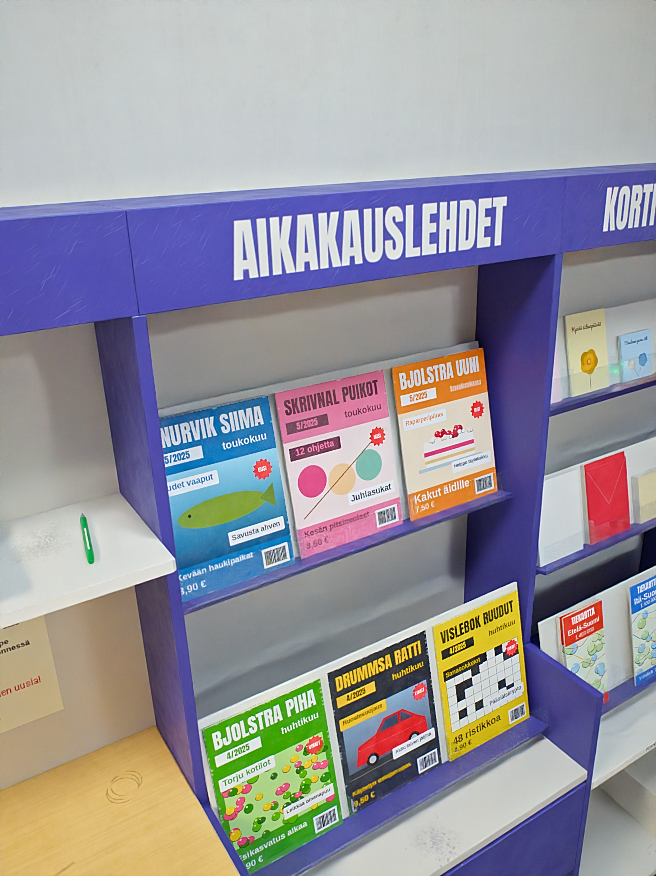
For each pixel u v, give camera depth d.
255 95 1.061
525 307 1.286
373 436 1.271
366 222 0.992
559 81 1.354
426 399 1.317
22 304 0.793
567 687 1.412
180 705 1.094
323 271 0.979
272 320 1.169
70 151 0.954
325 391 1.213
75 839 1.076
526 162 1.371
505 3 1.240
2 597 0.864
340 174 1.173
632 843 1.824
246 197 0.935
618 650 1.622
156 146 1.009
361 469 1.265
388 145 1.203
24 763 1.174
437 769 1.383
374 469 1.279
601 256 1.537
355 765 1.289
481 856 1.294
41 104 0.920
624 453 1.563
